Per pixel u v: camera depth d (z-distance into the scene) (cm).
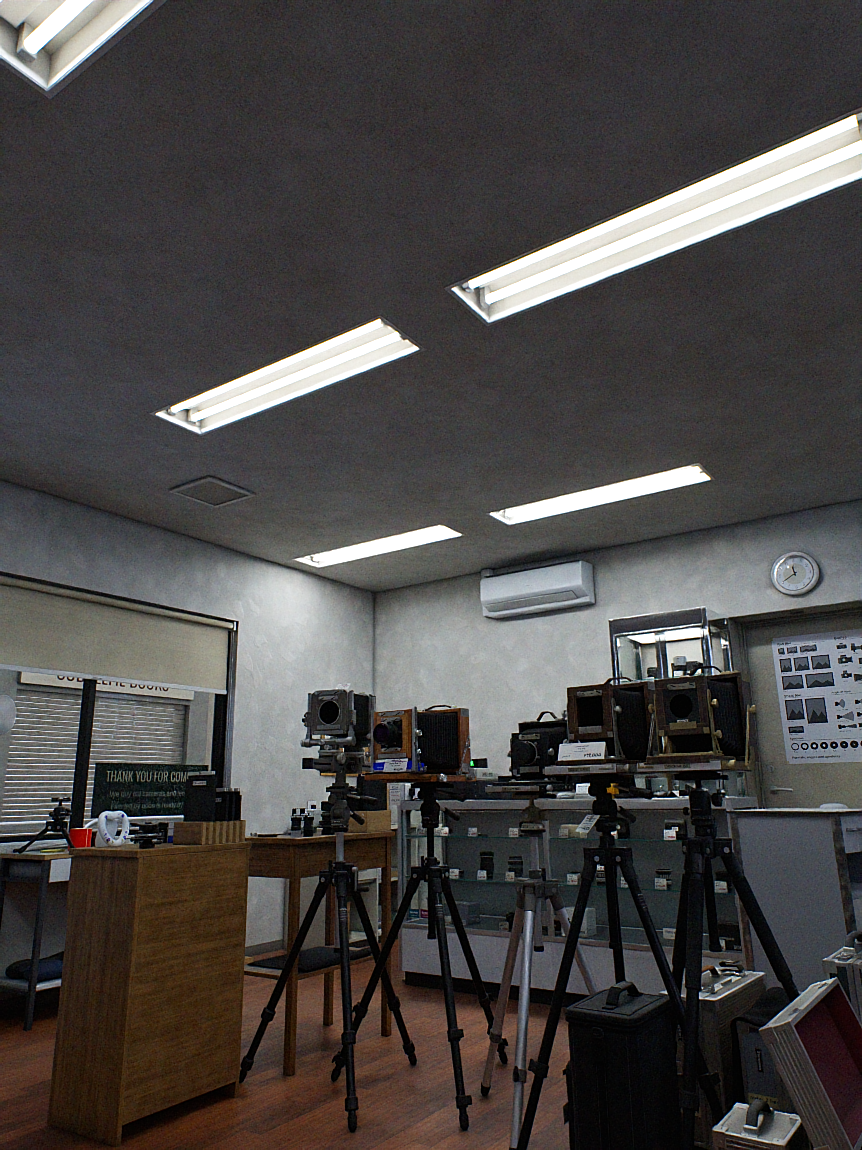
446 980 264.5
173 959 258.6
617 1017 201.1
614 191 228.7
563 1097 265.1
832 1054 194.6
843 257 259.2
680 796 378.2
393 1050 316.3
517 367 321.5
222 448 391.3
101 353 306.9
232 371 321.0
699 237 249.4
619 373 327.6
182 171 219.0
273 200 229.9
